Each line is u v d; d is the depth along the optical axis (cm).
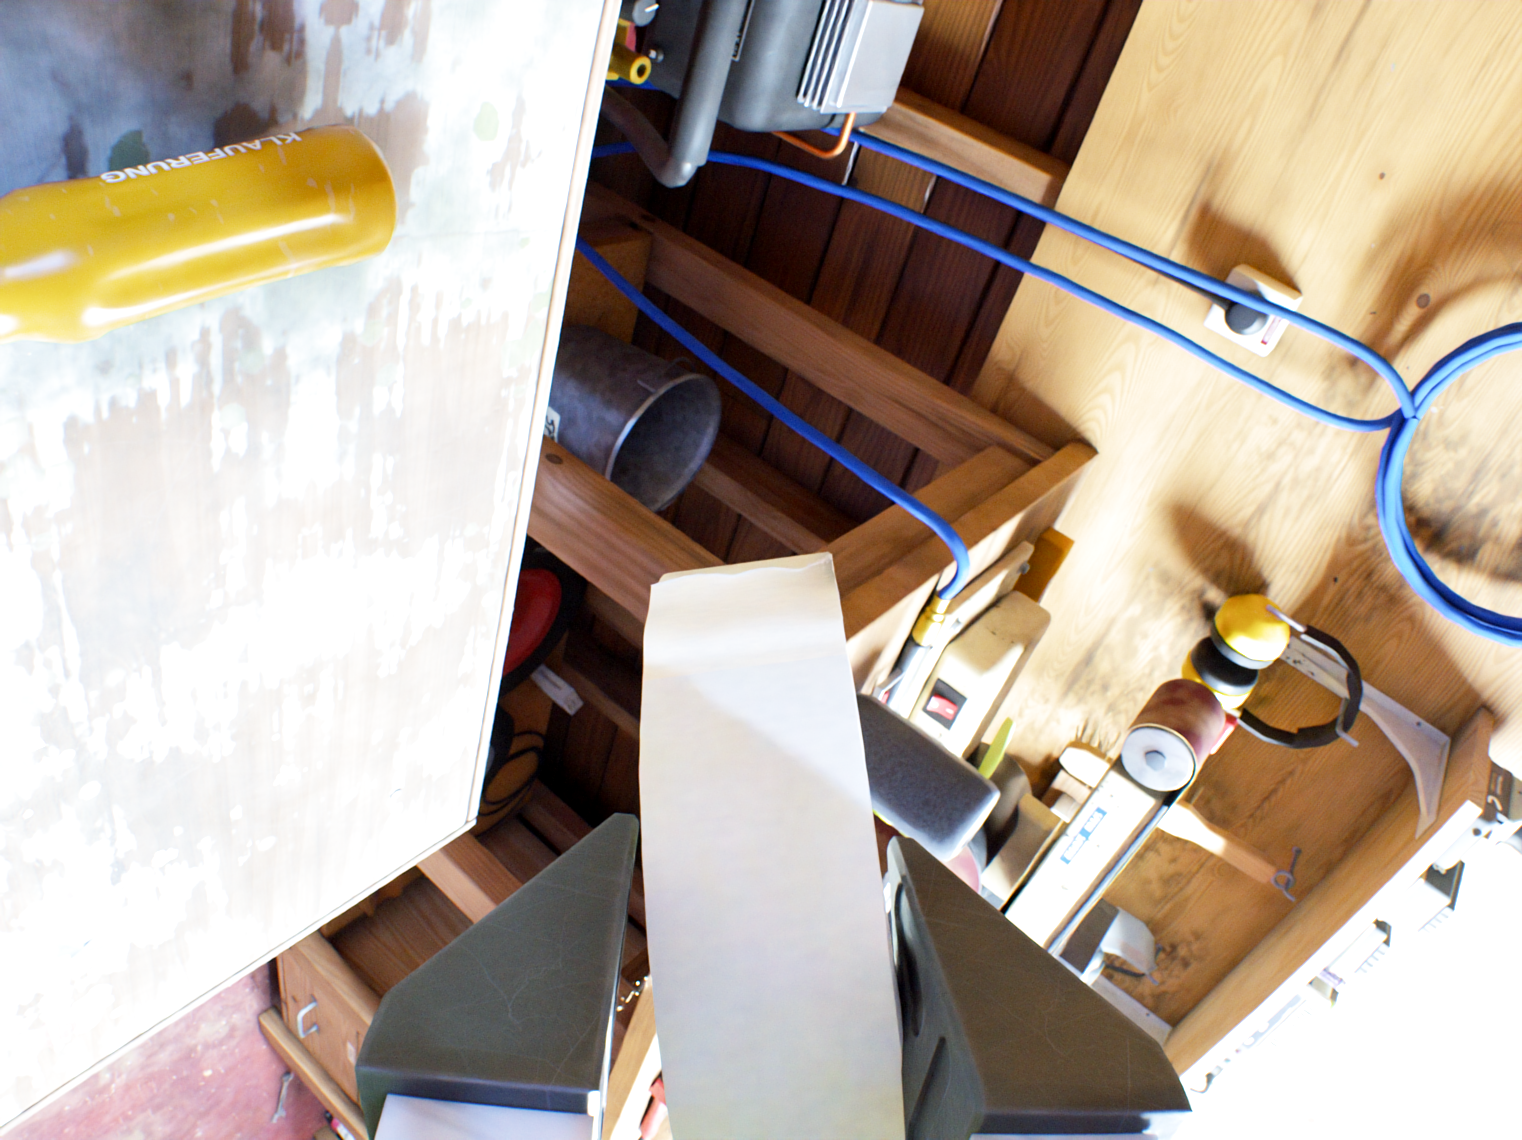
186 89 18.5
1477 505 99.5
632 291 105.1
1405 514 104.3
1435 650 106.9
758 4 87.5
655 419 149.3
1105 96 107.1
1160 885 138.4
